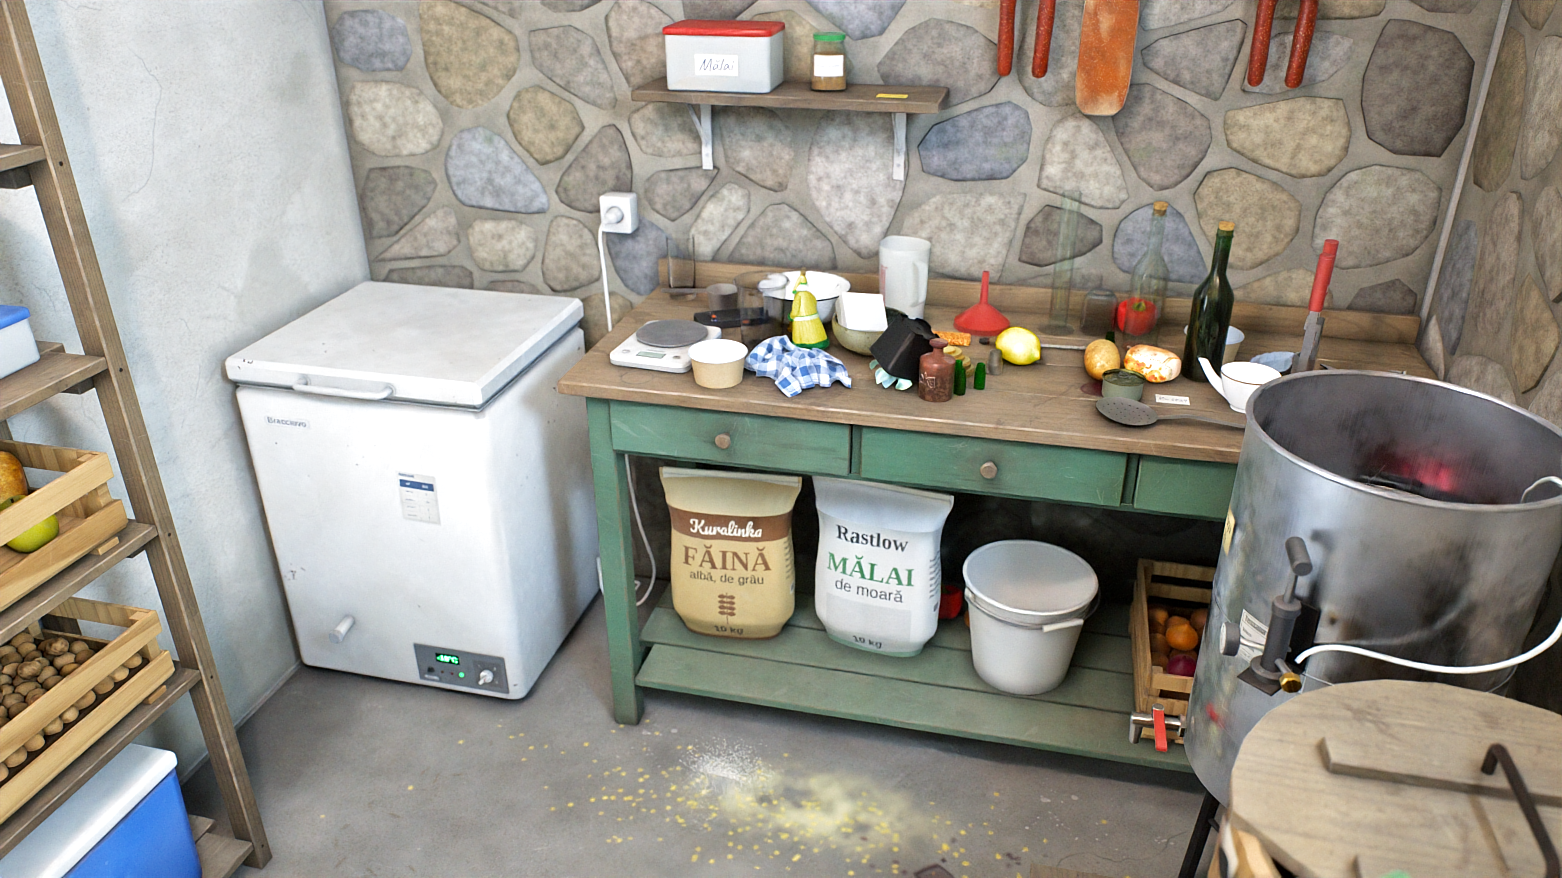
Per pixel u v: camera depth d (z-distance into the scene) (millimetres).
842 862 2196
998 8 2249
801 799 2348
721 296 2455
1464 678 1391
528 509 2498
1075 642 2414
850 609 2515
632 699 2515
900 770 2425
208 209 2300
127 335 2128
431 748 2484
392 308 2608
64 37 1921
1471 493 1602
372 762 2444
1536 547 1318
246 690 2574
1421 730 1171
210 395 2363
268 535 2596
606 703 2623
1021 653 2366
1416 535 1308
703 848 2228
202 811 2311
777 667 2524
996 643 2384
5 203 1846
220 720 2011
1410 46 2099
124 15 2040
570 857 2206
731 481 2485
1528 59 1927
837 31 2343
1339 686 1236
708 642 2607
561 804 2334
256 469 2450
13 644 1878
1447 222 2218
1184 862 2084
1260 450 1453
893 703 2413
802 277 2234
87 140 1991
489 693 2586
